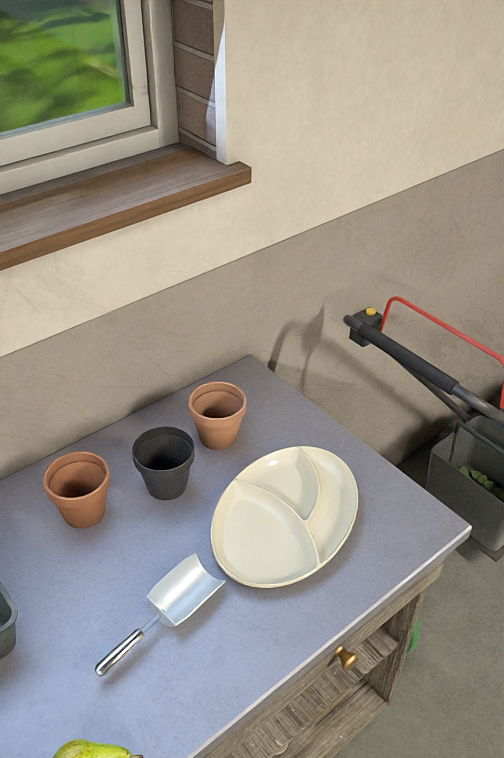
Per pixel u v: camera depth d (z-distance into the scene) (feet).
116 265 4.070
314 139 4.579
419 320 6.735
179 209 4.157
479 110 5.601
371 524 4.103
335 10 4.142
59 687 3.354
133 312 4.333
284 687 3.440
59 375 4.212
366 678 5.814
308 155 4.620
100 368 4.396
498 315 7.850
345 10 4.191
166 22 4.033
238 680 3.390
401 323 6.541
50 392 4.235
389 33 4.523
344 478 4.319
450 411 8.385
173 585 3.714
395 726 5.927
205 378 5.073
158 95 4.242
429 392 7.725
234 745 3.651
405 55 4.724
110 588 3.762
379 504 4.216
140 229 4.048
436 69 5.004
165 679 3.389
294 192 4.715
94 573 3.831
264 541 3.985
